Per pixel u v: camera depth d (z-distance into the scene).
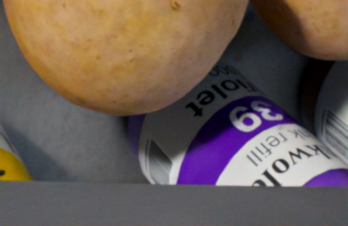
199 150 0.342
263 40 0.427
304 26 0.331
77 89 0.274
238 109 0.346
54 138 0.375
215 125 0.344
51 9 0.251
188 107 0.358
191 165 0.344
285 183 0.308
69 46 0.257
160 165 0.364
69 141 0.381
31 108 0.360
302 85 0.462
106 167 0.402
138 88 0.274
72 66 0.264
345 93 0.428
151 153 0.371
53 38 0.257
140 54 0.261
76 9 0.249
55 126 0.372
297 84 0.459
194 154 0.344
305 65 0.456
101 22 0.251
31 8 0.255
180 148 0.352
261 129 0.334
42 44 0.262
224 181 0.326
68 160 0.385
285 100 0.459
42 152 0.374
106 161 0.400
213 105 0.352
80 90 0.274
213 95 0.357
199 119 0.350
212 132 0.342
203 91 0.361
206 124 0.347
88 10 0.249
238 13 0.287
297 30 0.335
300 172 0.310
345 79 0.431
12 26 0.279
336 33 0.330
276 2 0.330
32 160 0.373
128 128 0.393
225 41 0.290
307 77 0.454
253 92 0.362
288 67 0.448
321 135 0.452
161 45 0.262
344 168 0.324
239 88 0.361
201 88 0.363
